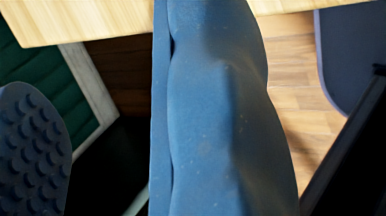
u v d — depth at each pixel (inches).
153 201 2.40
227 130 2.42
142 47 80.30
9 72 81.69
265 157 2.54
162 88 2.91
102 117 94.11
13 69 82.14
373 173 35.44
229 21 3.22
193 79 2.73
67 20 22.95
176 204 2.27
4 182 3.66
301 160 71.68
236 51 3.02
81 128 91.11
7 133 3.92
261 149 2.53
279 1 15.09
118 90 92.03
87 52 91.31
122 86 90.43
